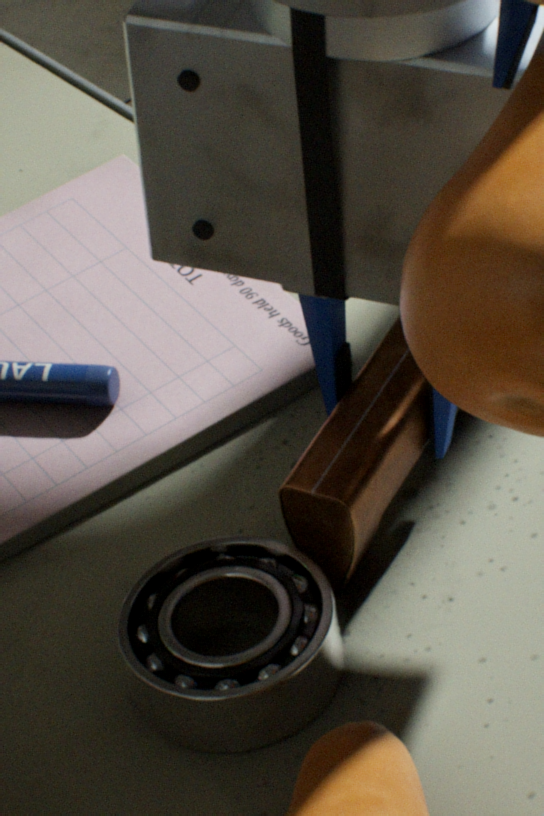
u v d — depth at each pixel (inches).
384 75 21.16
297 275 23.24
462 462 26.39
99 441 27.18
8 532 26.21
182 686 23.24
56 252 30.24
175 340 28.41
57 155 32.63
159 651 23.57
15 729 24.24
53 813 23.26
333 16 20.64
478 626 24.38
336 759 21.51
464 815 22.44
